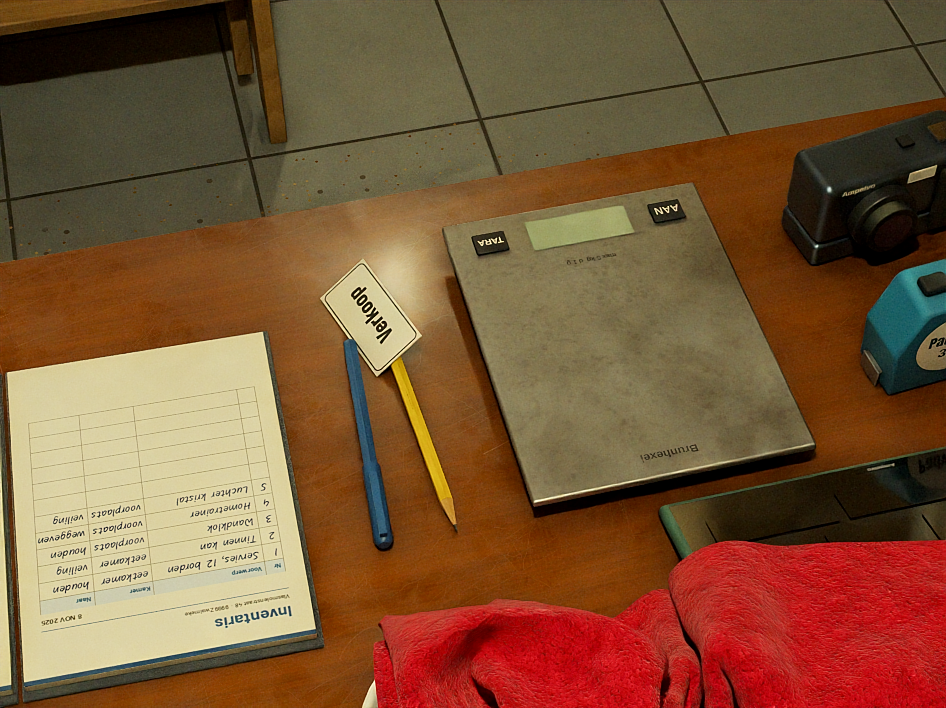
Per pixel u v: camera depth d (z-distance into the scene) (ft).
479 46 7.798
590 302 3.338
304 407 3.249
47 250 6.995
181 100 7.566
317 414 3.238
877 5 7.984
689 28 7.879
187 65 7.713
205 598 2.956
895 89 7.617
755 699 2.633
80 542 3.029
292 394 3.269
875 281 3.454
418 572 3.017
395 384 3.284
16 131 7.439
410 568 3.022
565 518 3.090
